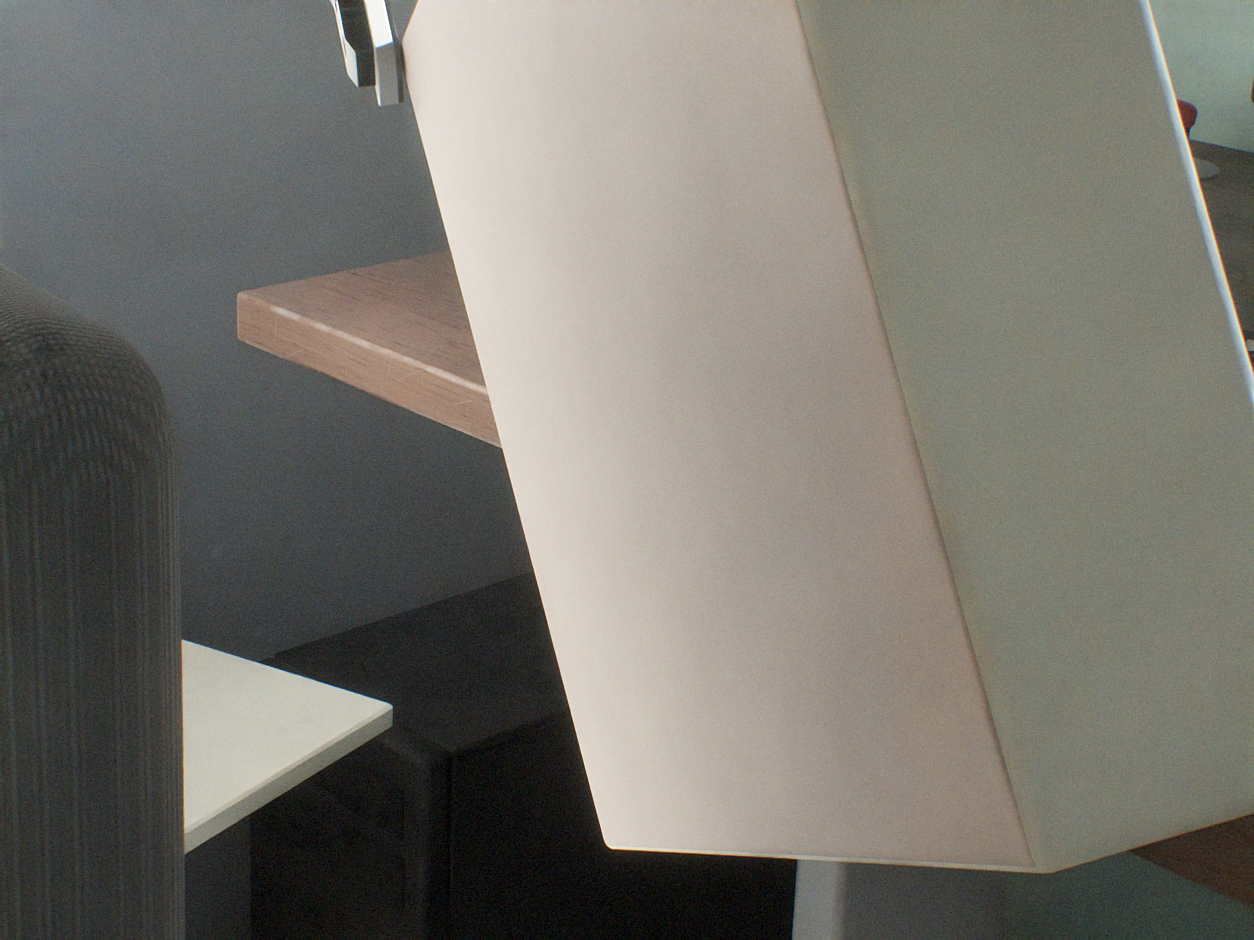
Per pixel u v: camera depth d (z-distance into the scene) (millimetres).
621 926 1686
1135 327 376
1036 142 377
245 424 1697
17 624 374
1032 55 378
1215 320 379
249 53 1619
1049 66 379
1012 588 366
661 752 572
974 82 376
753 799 503
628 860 1672
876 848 432
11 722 379
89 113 1548
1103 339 375
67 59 1528
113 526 376
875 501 390
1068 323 374
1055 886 1845
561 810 1611
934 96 374
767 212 408
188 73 1591
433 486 1835
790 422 422
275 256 1677
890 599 395
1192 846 1543
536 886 1614
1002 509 368
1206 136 1623
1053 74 379
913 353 368
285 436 1725
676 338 478
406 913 1560
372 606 1825
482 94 591
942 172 373
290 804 1631
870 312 373
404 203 1743
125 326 1609
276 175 1659
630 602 567
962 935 1687
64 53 1526
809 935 1603
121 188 1579
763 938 1803
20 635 375
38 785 384
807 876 1593
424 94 657
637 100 466
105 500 374
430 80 646
